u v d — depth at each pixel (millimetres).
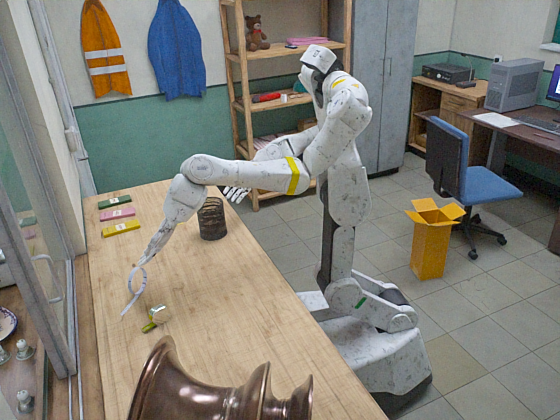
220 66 3448
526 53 3572
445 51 4297
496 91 3357
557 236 2924
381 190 3928
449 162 2759
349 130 1256
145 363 748
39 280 940
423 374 2019
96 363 1113
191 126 3560
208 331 1194
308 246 3217
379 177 4160
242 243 1560
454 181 2751
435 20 4094
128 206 1841
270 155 1682
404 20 3470
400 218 3498
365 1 3262
